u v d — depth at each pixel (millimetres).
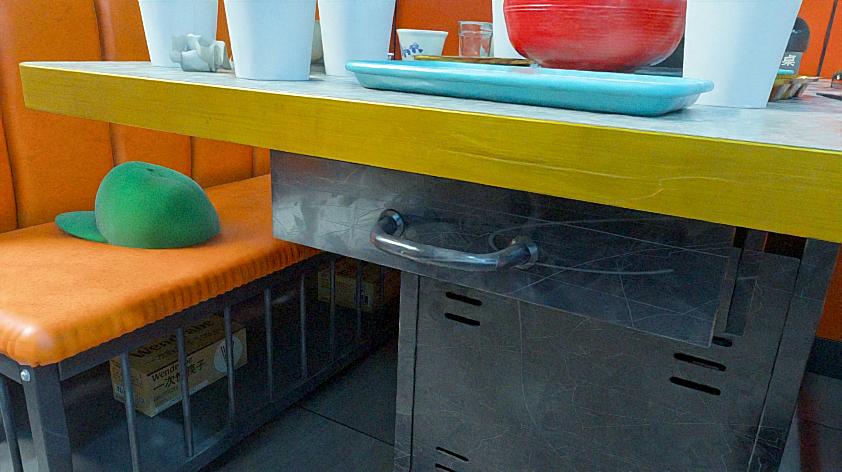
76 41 1067
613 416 753
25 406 1120
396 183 403
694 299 326
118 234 925
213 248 965
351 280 1572
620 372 734
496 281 384
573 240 352
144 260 888
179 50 548
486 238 380
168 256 913
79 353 764
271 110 403
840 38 1394
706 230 314
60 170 1087
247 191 1302
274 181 459
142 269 863
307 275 1803
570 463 801
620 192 302
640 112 345
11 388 1173
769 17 418
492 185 337
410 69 408
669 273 329
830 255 590
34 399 731
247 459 1164
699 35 444
